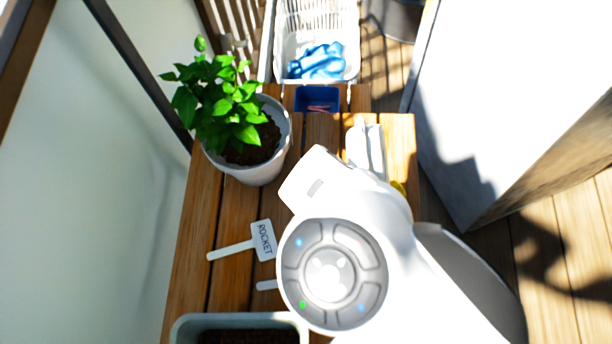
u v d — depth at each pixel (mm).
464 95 998
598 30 597
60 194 439
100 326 519
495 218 1320
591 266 1291
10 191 370
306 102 1109
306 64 1551
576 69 653
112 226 544
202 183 658
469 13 856
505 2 744
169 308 584
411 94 1287
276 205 638
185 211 641
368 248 238
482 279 268
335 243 245
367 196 292
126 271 583
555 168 999
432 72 1104
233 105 489
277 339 551
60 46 433
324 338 559
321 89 1063
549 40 682
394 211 298
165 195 713
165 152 709
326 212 256
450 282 266
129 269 591
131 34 581
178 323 494
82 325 482
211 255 609
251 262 605
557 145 800
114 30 460
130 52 497
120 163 561
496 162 979
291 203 407
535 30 703
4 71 348
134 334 609
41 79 406
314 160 401
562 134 741
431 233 285
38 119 403
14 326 378
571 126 718
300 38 1705
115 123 546
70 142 453
